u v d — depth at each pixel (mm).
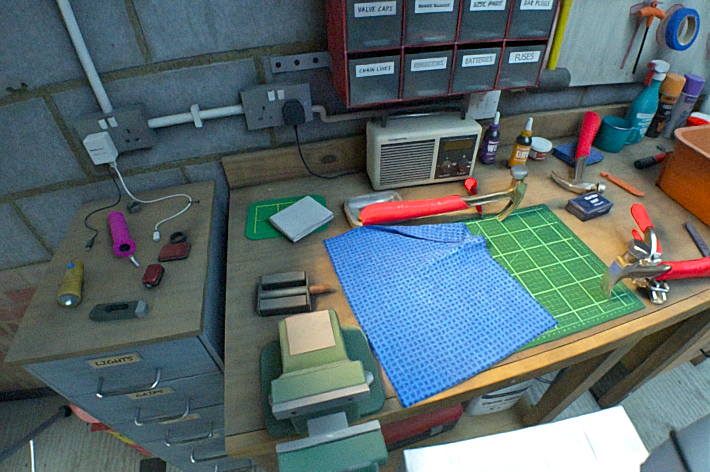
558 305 550
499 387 489
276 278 596
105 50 603
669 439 200
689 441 180
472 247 635
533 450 413
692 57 878
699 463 166
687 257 612
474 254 637
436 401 456
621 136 877
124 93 663
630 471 377
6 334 1013
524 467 399
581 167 807
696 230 657
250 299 593
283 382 347
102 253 650
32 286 915
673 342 891
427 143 738
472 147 765
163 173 800
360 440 302
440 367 481
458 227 691
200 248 651
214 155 803
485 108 850
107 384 580
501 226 702
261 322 557
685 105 905
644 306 534
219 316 658
